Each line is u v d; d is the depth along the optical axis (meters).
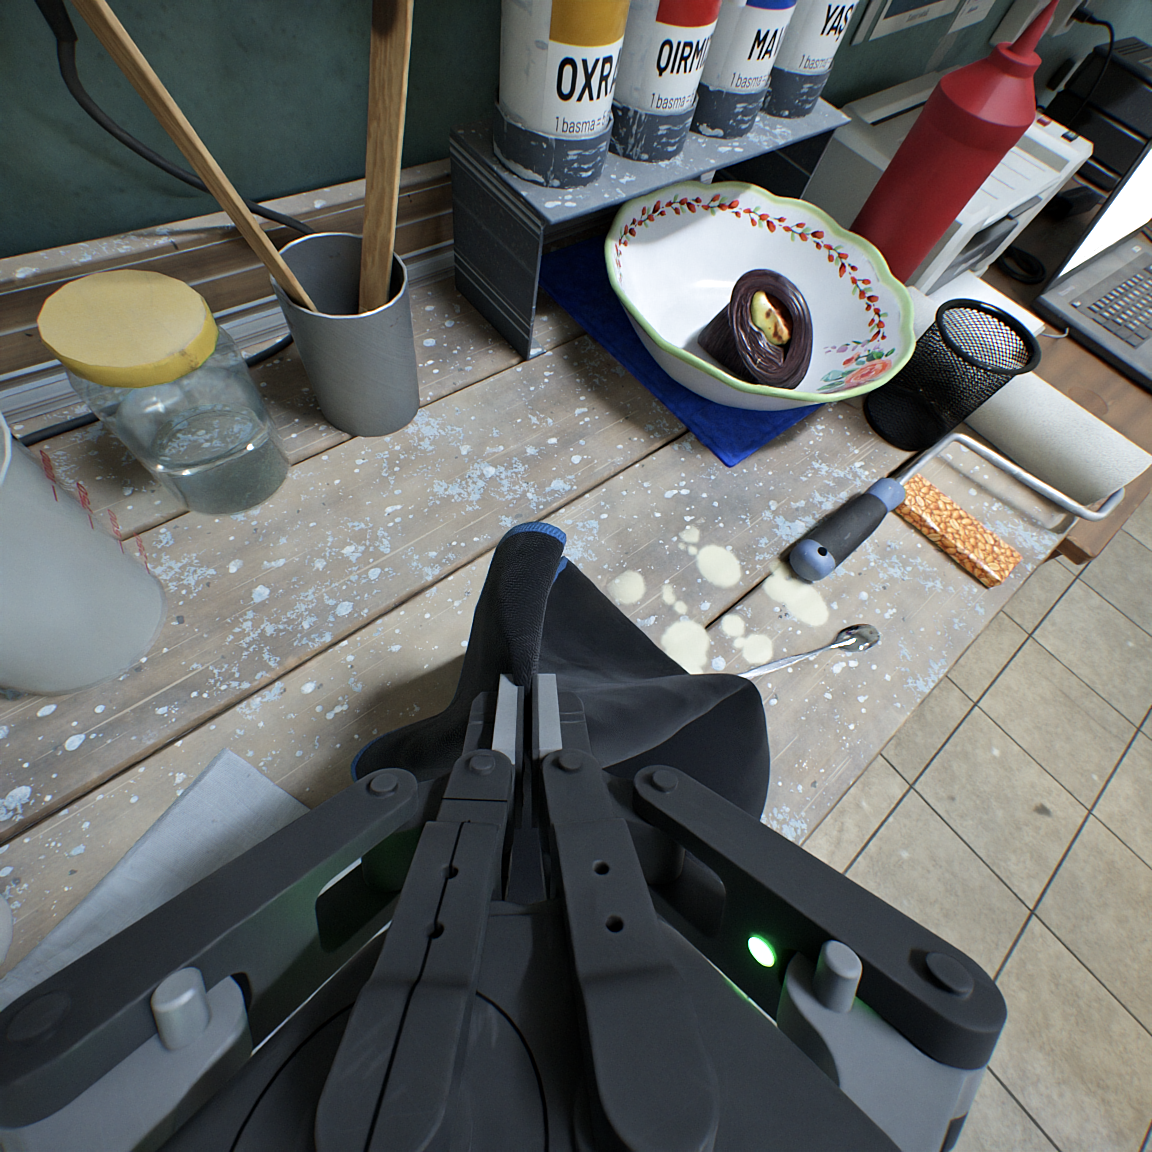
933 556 0.457
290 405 0.422
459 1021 0.057
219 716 0.316
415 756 0.186
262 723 0.318
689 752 0.279
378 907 0.098
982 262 0.841
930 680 0.403
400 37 0.276
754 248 0.537
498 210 0.402
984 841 1.257
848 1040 0.070
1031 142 0.738
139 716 0.309
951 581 0.448
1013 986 1.133
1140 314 0.893
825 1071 0.070
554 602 0.362
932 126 0.433
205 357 0.284
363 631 0.352
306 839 0.088
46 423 0.382
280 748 0.313
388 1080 0.052
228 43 0.333
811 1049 0.072
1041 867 1.252
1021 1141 1.021
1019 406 0.488
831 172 0.680
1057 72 1.205
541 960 0.071
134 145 0.300
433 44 0.400
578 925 0.070
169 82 0.329
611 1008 0.058
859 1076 0.066
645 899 0.074
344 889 0.101
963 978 0.069
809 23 0.434
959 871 1.218
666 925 0.078
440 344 0.476
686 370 0.419
